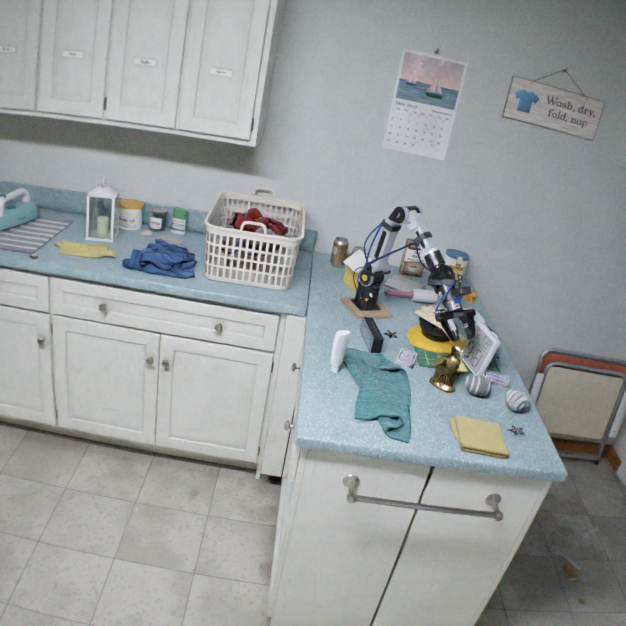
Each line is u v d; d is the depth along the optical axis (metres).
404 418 1.624
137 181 2.571
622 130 2.404
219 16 1.967
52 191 2.561
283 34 2.278
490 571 1.741
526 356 2.941
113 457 2.534
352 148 2.490
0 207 2.226
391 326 2.141
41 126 2.454
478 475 1.557
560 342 2.900
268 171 2.544
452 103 2.384
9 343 2.267
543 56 2.280
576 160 2.478
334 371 1.784
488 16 2.217
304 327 2.163
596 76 2.304
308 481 1.576
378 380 1.783
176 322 2.212
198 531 2.262
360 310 2.176
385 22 2.246
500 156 2.486
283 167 2.535
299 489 1.590
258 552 2.226
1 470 2.306
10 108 2.131
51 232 2.349
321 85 2.371
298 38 2.284
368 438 1.524
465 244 2.677
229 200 2.607
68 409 2.409
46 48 2.008
